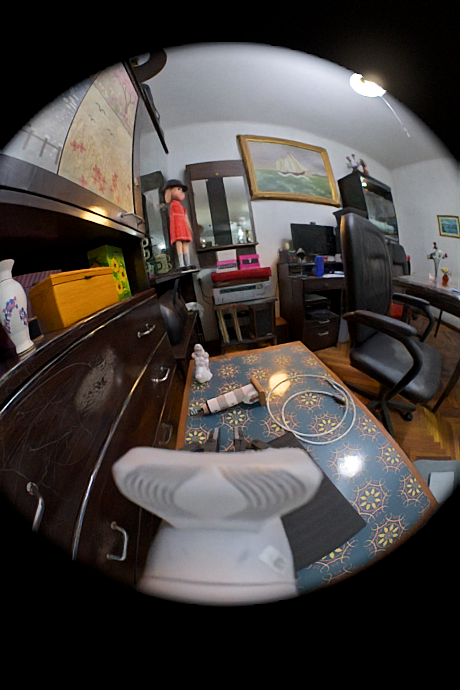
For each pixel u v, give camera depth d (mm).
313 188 1311
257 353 580
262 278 1214
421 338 487
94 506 74
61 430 102
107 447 168
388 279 601
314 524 83
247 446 153
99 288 267
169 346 623
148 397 363
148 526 126
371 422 219
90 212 199
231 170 1149
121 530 67
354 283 494
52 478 51
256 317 1322
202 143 1057
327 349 1429
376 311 577
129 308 357
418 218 1039
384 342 567
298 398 351
